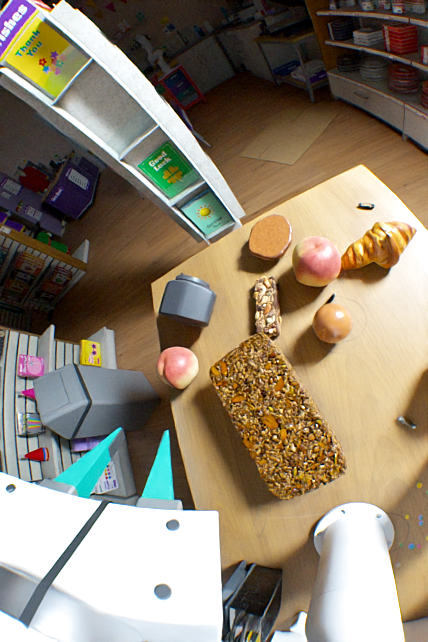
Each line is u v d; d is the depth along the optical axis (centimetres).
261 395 29.7
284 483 24.7
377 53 63.1
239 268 43.9
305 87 144.4
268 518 28.4
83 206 355.7
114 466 152.1
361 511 21.3
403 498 19.5
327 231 35.9
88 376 125.1
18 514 5.9
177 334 48.0
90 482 11.7
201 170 64.1
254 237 40.0
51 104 29.9
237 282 43.3
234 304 42.4
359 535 17.0
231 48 209.6
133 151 52.2
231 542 29.7
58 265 259.6
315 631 6.8
